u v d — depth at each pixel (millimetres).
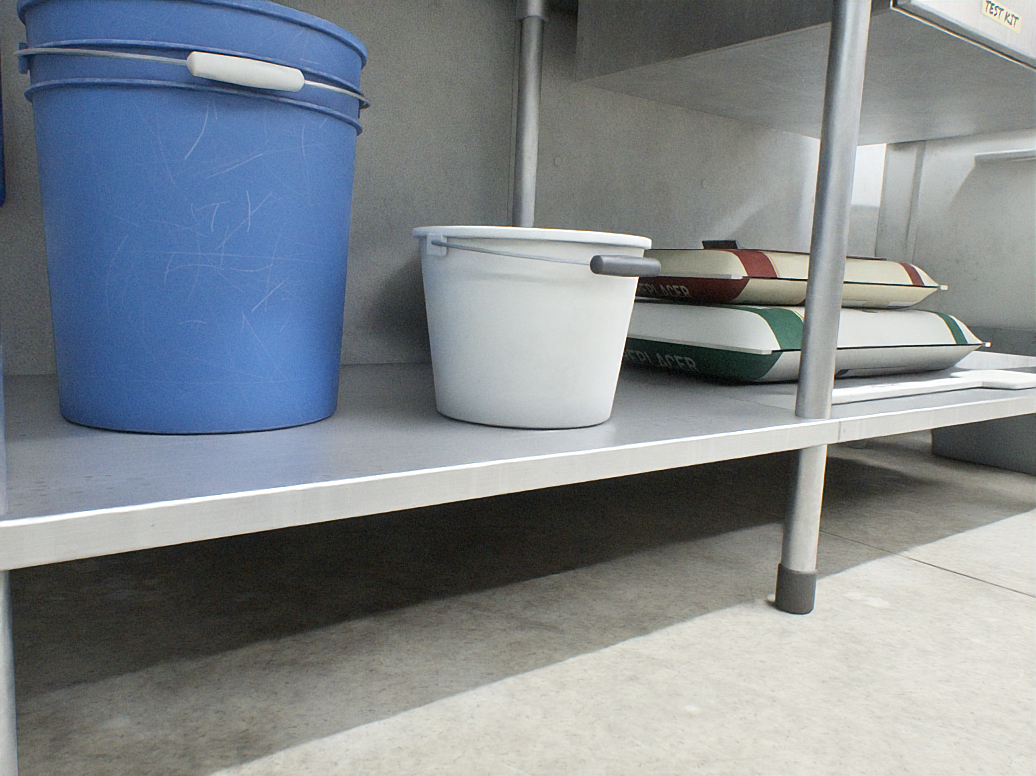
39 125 706
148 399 704
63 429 716
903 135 1692
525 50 1360
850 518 1420
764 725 741
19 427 716
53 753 650
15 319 1036
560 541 1225
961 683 838
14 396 865
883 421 1034
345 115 759
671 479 1637
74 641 839
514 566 1112
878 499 1557
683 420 911
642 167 1647
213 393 714
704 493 1541
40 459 610
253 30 674
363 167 1289
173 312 692
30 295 1042
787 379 1284
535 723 727
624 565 1136
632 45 1253
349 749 674
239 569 1054
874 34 1030
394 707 742
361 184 1291
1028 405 1292
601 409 851
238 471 602
